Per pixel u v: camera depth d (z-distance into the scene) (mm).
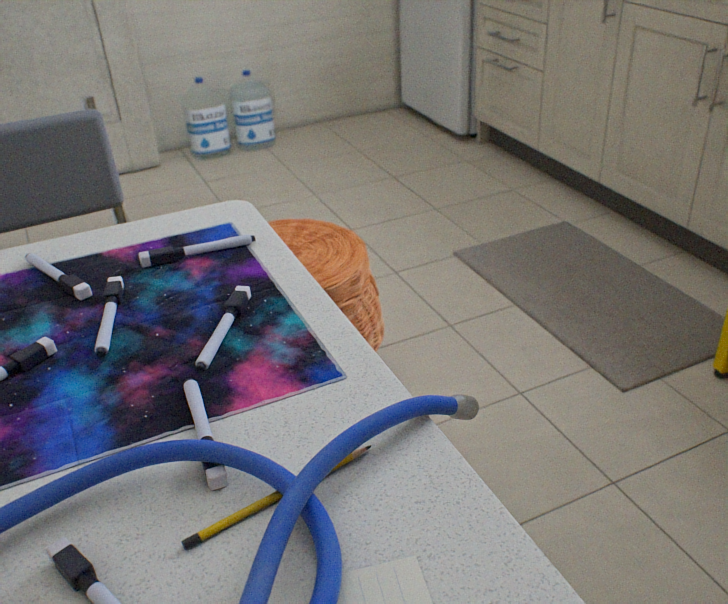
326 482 591
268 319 789
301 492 535
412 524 552
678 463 1603
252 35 3199
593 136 2523
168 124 3220
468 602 496
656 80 2209
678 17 2076
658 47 2169
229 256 908
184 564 529
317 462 558
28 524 564
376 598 499
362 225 2608
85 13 2727
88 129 1203
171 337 766
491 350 1968
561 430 1701
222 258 905
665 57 2156
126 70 2880
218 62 3190
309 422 651
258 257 904
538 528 1468
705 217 2178
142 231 974
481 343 1995
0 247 2549
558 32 2546
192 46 3112
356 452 610
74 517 569
